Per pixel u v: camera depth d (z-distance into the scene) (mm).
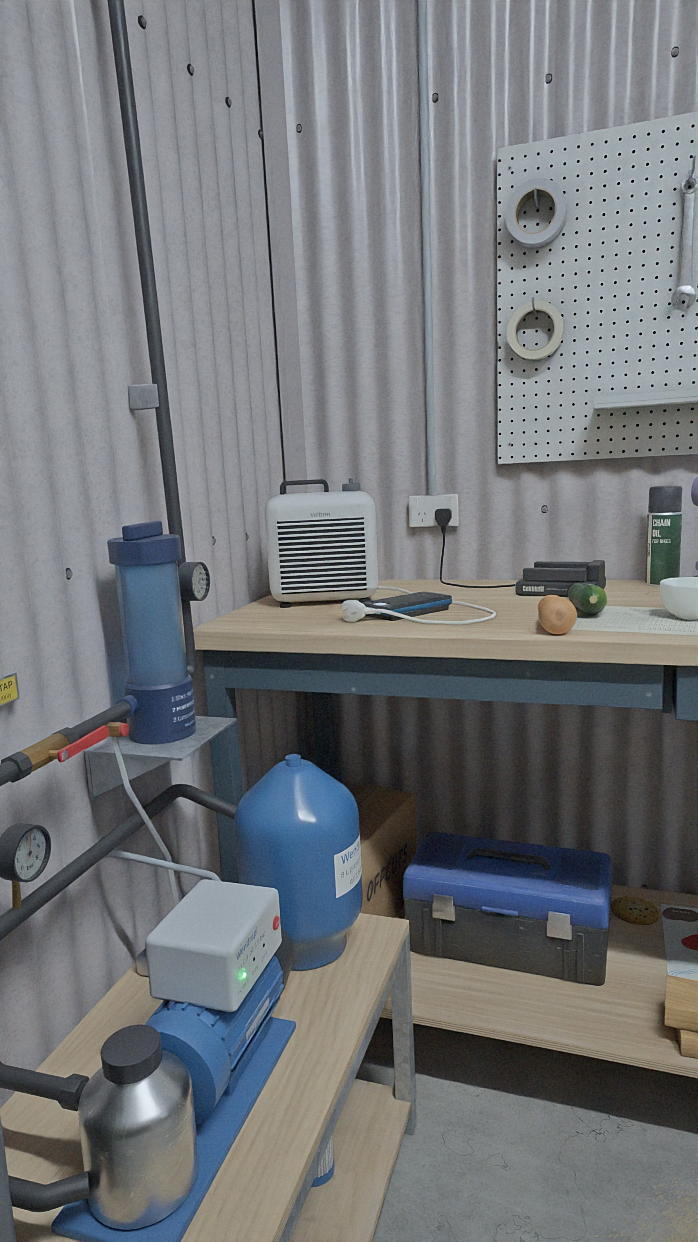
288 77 1782
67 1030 1205
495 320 1743
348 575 1597
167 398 1292
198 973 979
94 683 1245
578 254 1642
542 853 1696
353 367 1859
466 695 1326
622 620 1351
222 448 1617
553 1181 1359
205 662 1469
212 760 1508
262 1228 865
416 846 2076
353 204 1785
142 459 1374
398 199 1766
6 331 1066
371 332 1844
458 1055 1639
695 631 1249
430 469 1826
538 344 1700
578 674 1261
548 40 1621
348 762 2075
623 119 1605
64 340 1155
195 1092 948
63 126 1158
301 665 1409
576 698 1270
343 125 1758
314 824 1208
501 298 1704
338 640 1355
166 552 1174
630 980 1567
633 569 1757
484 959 1623
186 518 1489
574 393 1698
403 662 1348
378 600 1508
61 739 1048
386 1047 1669
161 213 1391
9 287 1062
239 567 1718
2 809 1060
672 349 1625
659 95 1572
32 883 1137
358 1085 1489
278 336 1863
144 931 1405
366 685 1378
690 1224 1281
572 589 1475
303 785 1241
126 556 1160
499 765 1950
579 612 1432
